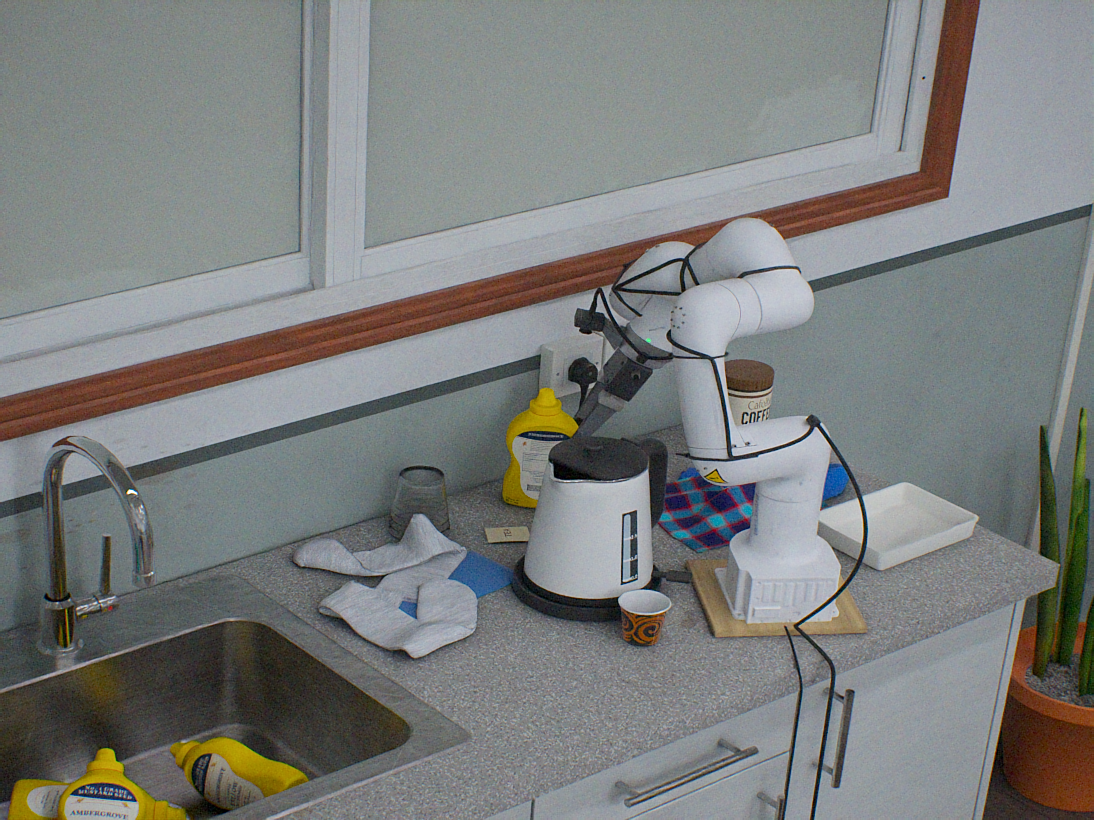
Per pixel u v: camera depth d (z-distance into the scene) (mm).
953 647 3185
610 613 2979
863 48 3461
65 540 2909
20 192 2720
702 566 3106
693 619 3003
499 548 3146
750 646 2950
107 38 2700
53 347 2825
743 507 3244
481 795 2632
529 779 2672
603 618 2981
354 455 3150
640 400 3459
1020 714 4048
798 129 3451
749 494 3267
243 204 2927
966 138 3661
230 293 2964
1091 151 3881
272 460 3062
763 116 3392
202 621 2936
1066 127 3809
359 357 3077
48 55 2662
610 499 2923
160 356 2876
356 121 2922
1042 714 4003
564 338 3301
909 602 3068
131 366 2848
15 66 2643
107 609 2863
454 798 2625
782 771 3061
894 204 3593
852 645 2964
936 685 3201
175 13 2742
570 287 3236
